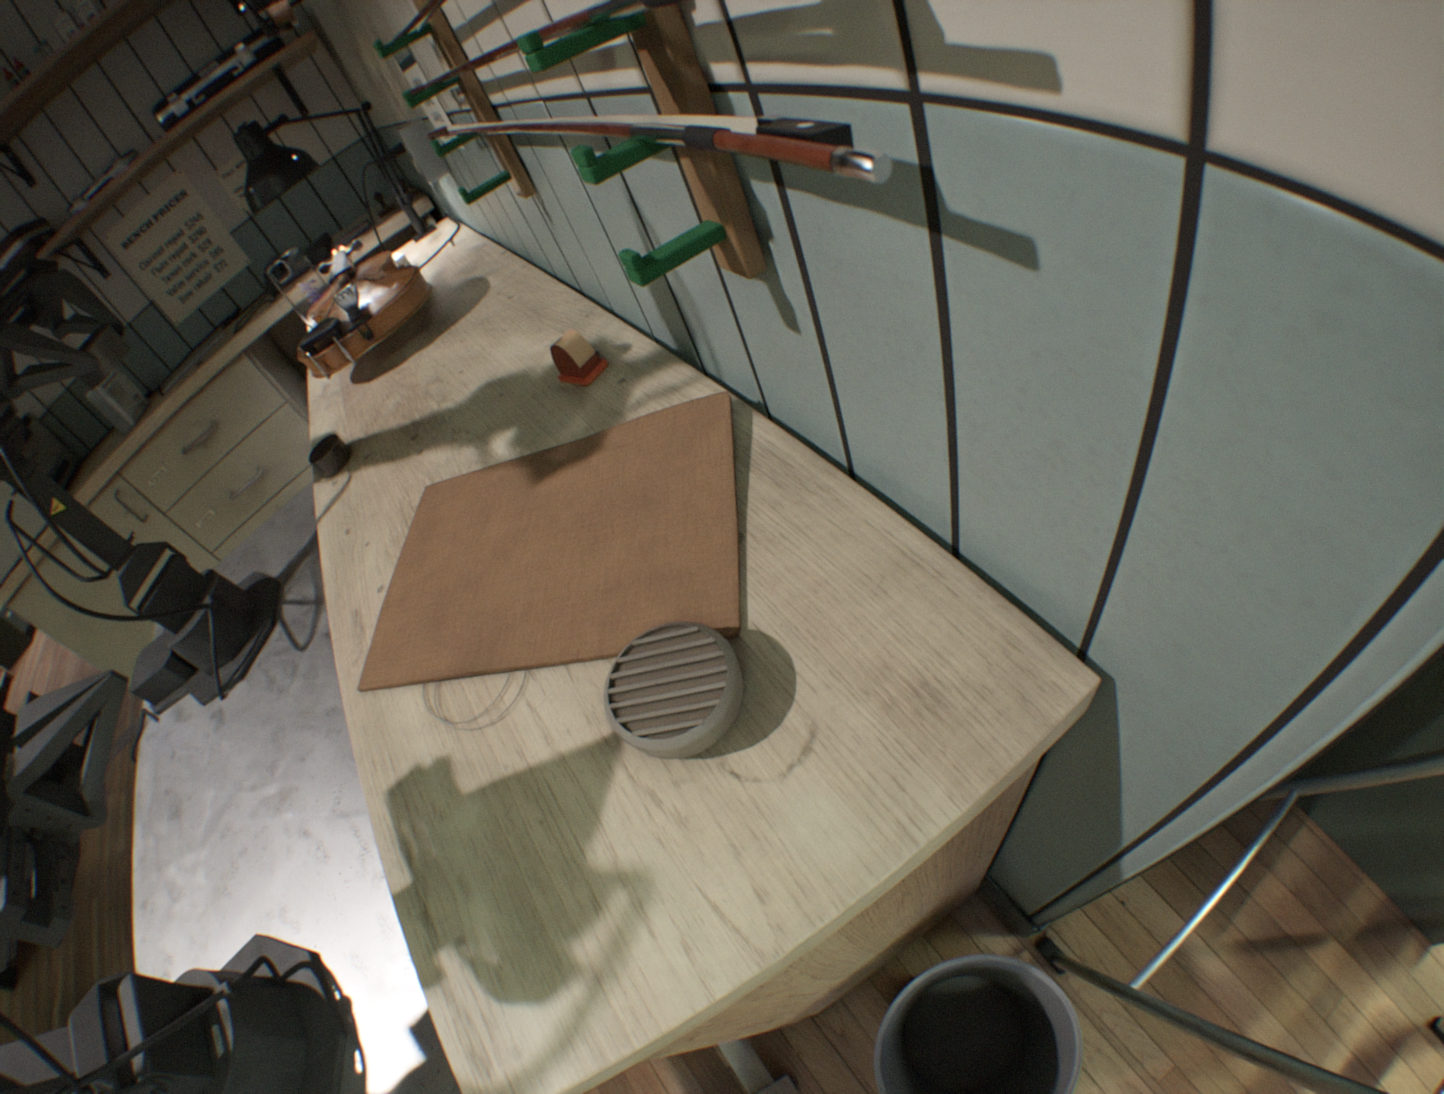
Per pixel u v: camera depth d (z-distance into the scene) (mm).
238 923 481
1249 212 105
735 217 300
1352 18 53
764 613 366
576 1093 262
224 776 604
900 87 170
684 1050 440
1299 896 715
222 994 345
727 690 311
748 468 439
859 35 165
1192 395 156
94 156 1005
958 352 247
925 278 234
